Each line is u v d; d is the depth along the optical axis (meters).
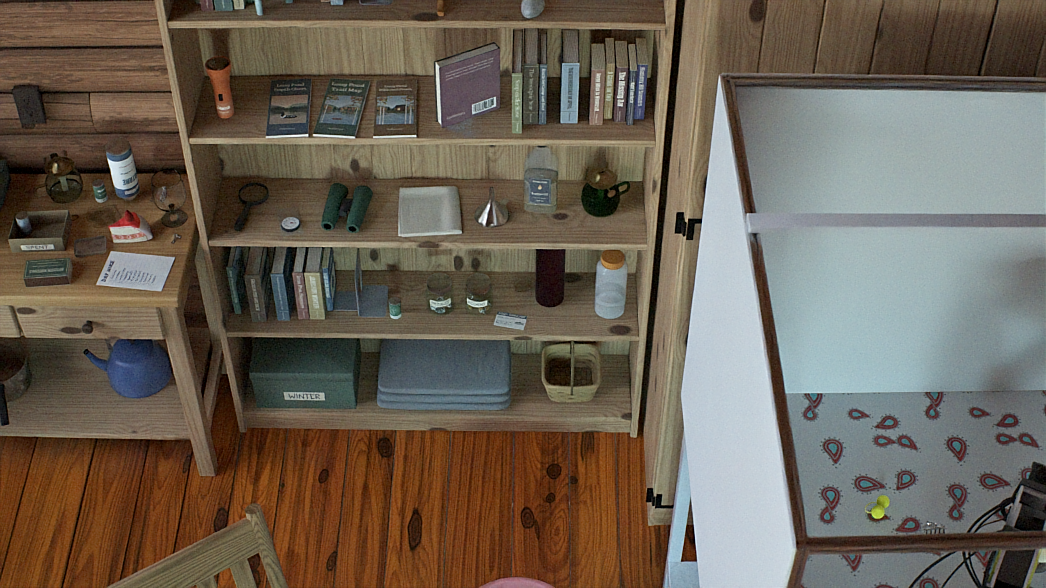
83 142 4.223
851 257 3.296
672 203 3.777
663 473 4.194
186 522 4.406
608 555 4.339
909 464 3.476
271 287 4.419
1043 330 3.473
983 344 3.505
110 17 3.902
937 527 3.313
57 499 4.456
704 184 3.426
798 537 2.192
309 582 4.269
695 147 3.348
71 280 3.969
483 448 4.605
